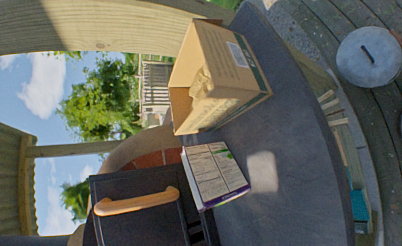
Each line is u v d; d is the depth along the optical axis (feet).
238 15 0.516
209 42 0.371
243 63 0.406
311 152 0.309
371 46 0.970
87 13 0.364
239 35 0.489
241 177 0.543
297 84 0.336
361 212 1.137
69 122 57.407
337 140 1.574
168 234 0.657
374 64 0.985
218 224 0.783
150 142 1.399
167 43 0.635
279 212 0.391
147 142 1.401
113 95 22.102
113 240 0.525
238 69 0.378
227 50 0.396
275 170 0.417
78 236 0.607
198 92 0.659
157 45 0.631
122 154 1.312
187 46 0.508
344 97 1.872
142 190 0.701
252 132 0.513
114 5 0.380
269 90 0.414
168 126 1.836
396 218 0.901
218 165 0.558
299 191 0.334
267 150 0.449
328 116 1.712
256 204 0.492
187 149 0.575
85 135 56.835
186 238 0.663
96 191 0.589
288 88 0.364
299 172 0.339
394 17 0.846
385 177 1.218
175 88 0.777
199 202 0.449
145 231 0.615
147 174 0.752
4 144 1.473
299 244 0.306
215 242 0.739
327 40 1.981
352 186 1.356
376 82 1.015
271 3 2.952
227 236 0.688
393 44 0.744
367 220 1.061
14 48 0.306
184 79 0.726
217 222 0.794
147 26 0.513
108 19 0.423
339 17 1.655
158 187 0.746
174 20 0.520
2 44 0.253
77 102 20.282
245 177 0.555
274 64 0.398
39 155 2.064
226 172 0.542
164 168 0.833
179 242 0.660
